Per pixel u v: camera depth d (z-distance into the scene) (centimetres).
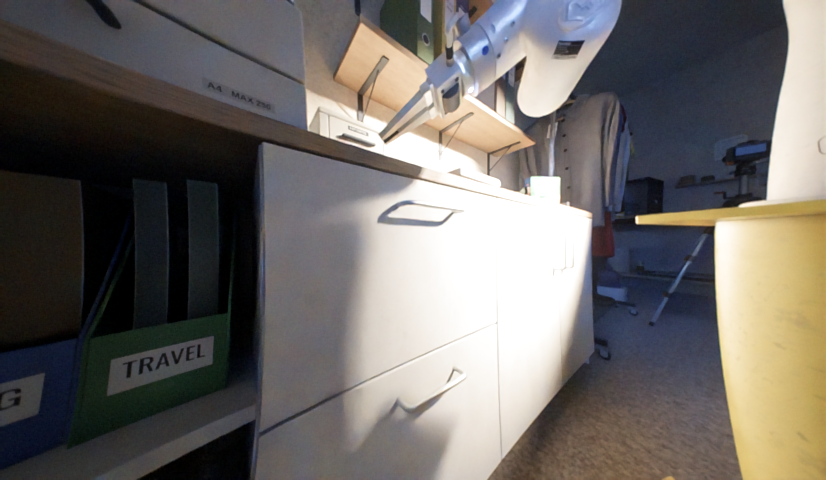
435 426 40.4
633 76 271.7
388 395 34.0
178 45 23.1
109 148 28.6
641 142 289.0
